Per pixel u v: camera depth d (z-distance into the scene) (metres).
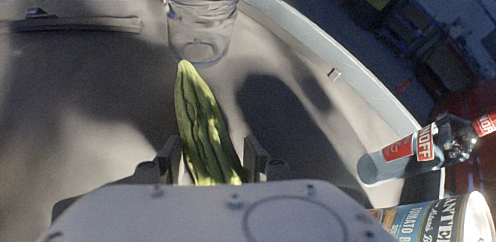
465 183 0.669
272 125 0.182
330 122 0.208
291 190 0.060
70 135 0.114
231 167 0.119
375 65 2.093
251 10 0.251
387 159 0.150
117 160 0.122
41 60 0.127
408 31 2.459
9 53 0.112
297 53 0.250
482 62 1.773
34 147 0.095
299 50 0.249
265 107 0.189
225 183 0.112
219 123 0.128
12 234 0.059
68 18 0.144
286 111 0.195
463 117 0.945
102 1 0.193
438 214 0.075
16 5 0.138
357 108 0.236
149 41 0.185
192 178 0.136
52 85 0.123
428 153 0.111
